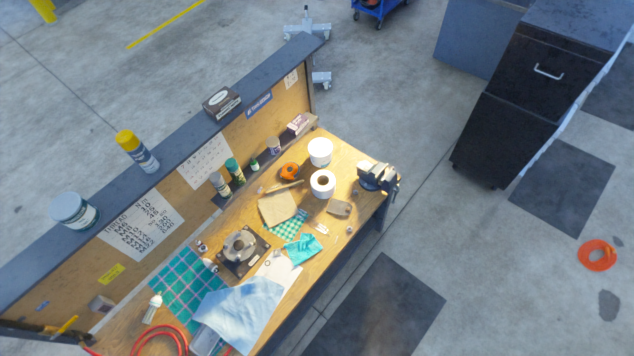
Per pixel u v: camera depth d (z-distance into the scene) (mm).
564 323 2381
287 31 4160
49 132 3774
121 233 1491
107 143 3619
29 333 1376
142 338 1739
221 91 1461
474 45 3467
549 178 2980
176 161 1355
